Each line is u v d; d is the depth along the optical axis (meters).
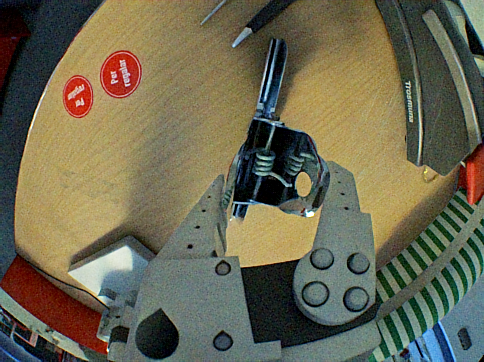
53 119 0.117
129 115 0.126
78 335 0.222
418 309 0.130
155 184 0.153
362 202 0.183
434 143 0.104
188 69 0.116
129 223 0.171
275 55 0.107
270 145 0.096
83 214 0.164
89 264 0.179
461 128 0.067
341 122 0.139
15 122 0.714
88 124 0.124
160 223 0.173
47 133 0.121
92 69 0.106
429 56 0.071
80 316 0.267
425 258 0.177
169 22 0.099
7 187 0.922
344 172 0.090
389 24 0.089
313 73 0.121
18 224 0.171
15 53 0.485
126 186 0.152
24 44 0.503
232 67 0.118
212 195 0.091
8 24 0.288
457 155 0.078
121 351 0.110
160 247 0.189
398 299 0.161
